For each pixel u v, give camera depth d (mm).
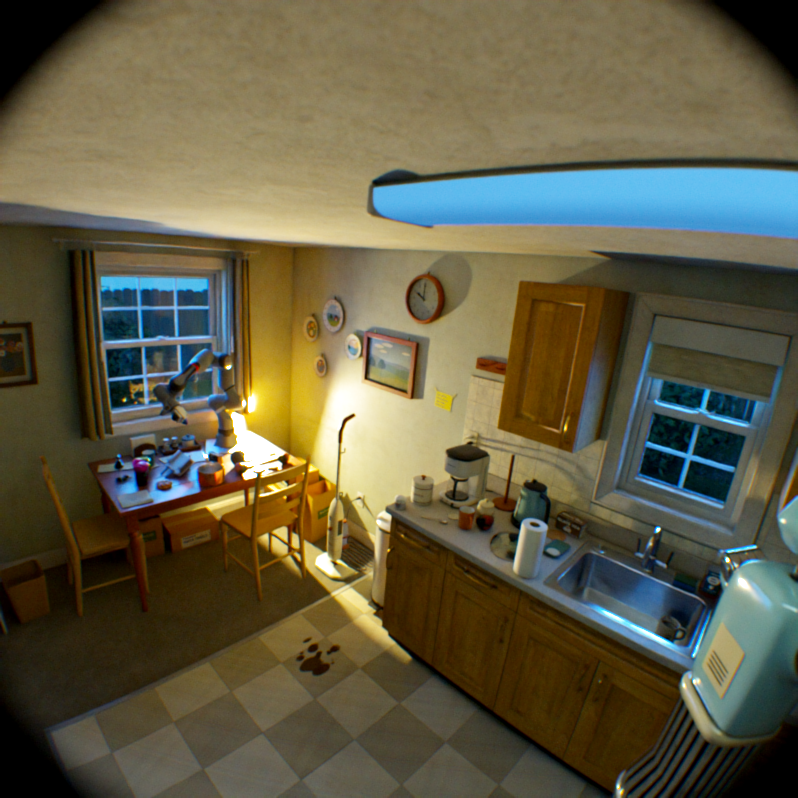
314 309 3534
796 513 840
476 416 2600
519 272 2289
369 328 3128
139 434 3081
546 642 1795
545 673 1819
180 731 1870
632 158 540
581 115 428
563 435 1874
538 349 1940
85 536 2504
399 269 2853
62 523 2261
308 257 3489
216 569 3050
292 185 965
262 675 2252
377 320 3061
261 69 382
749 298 1619
